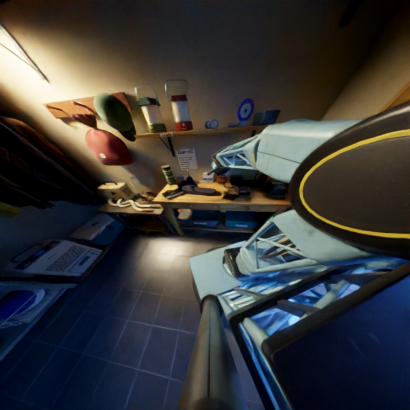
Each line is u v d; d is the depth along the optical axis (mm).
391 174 54
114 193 1038
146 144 790
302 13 362
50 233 1130
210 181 939
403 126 50
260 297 204
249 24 387
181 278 990
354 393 68
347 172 69
